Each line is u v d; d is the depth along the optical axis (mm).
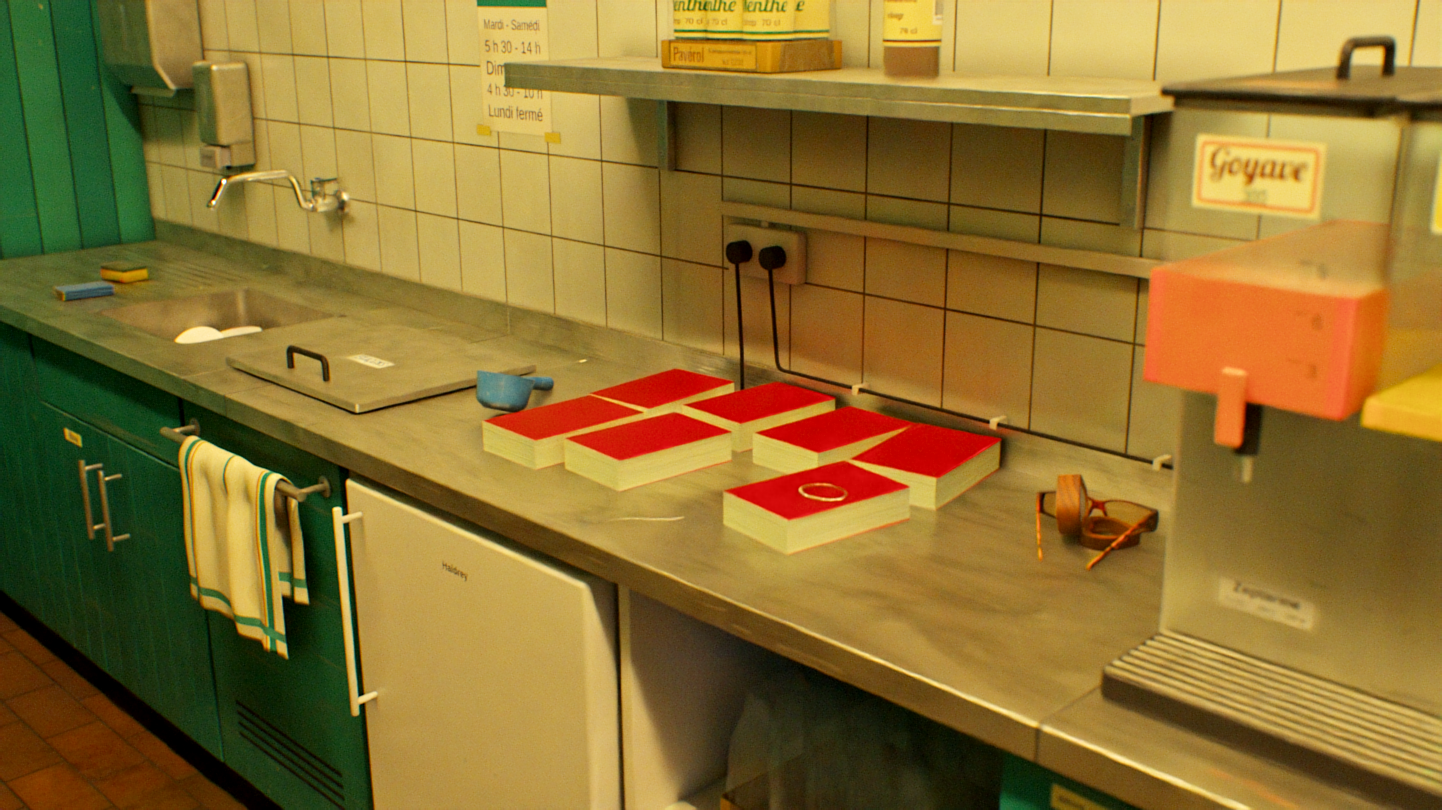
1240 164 1205
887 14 1789
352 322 2917
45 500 3223
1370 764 1193
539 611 1876
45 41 3596
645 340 2517
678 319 2453
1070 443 1909
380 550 2145
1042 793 1360
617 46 2421
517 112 2650
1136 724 1322
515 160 2685
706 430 2048
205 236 3660
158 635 2901
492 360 2536
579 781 1892
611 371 2537
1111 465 1896
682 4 2013
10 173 3599
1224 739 1279
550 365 2579
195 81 3332
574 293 2642
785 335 2280
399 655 2170
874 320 2143
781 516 1716
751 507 1761
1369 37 1295
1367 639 1301
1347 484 1284
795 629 1527
